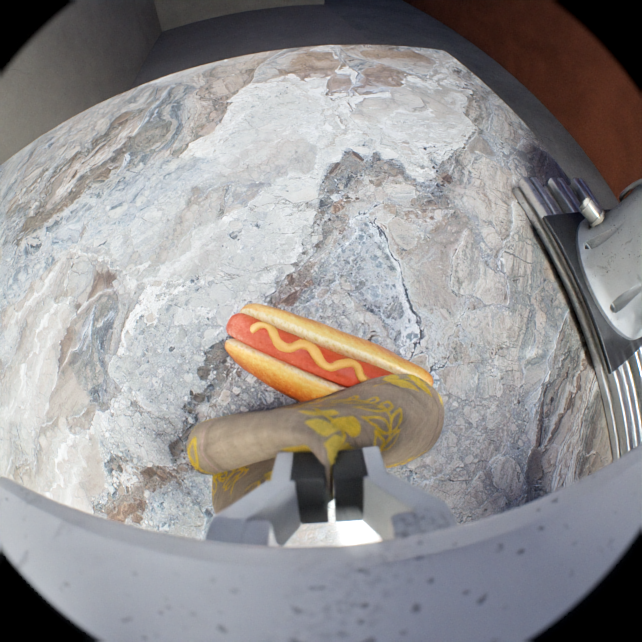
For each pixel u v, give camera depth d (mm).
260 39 1905
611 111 1093
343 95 383
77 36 818
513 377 243
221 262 281
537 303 269
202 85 406
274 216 299
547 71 1501
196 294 270
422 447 169
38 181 345
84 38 894
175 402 236
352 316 263
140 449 220
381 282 275
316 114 363
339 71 415
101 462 213
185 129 358
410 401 143
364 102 377
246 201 307
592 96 1198
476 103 399
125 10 1274
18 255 292
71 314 262
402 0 2824
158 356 250
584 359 247
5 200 339
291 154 332
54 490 196
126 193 318
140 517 198
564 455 213
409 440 136
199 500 208
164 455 220
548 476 207
